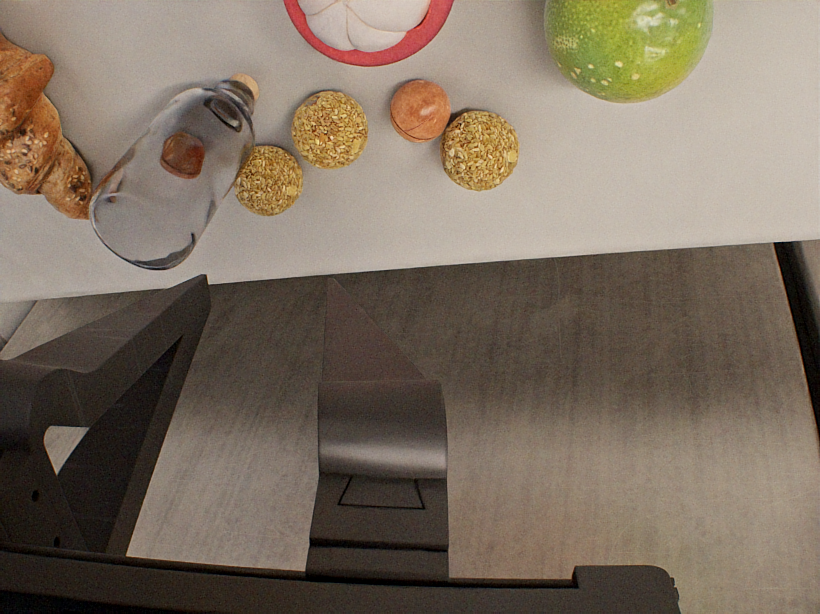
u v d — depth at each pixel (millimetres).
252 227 351
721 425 328
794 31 221
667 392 352
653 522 304
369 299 477
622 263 430
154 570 85
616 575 87
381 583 87
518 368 394
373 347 131
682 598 274
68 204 327
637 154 273
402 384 105
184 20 269
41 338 570
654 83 198
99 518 129
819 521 278
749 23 223
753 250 405
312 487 375
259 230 351
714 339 367
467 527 331
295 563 343
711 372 352
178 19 269
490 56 256
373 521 92
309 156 271
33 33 286
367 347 131
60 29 282
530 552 312
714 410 335
